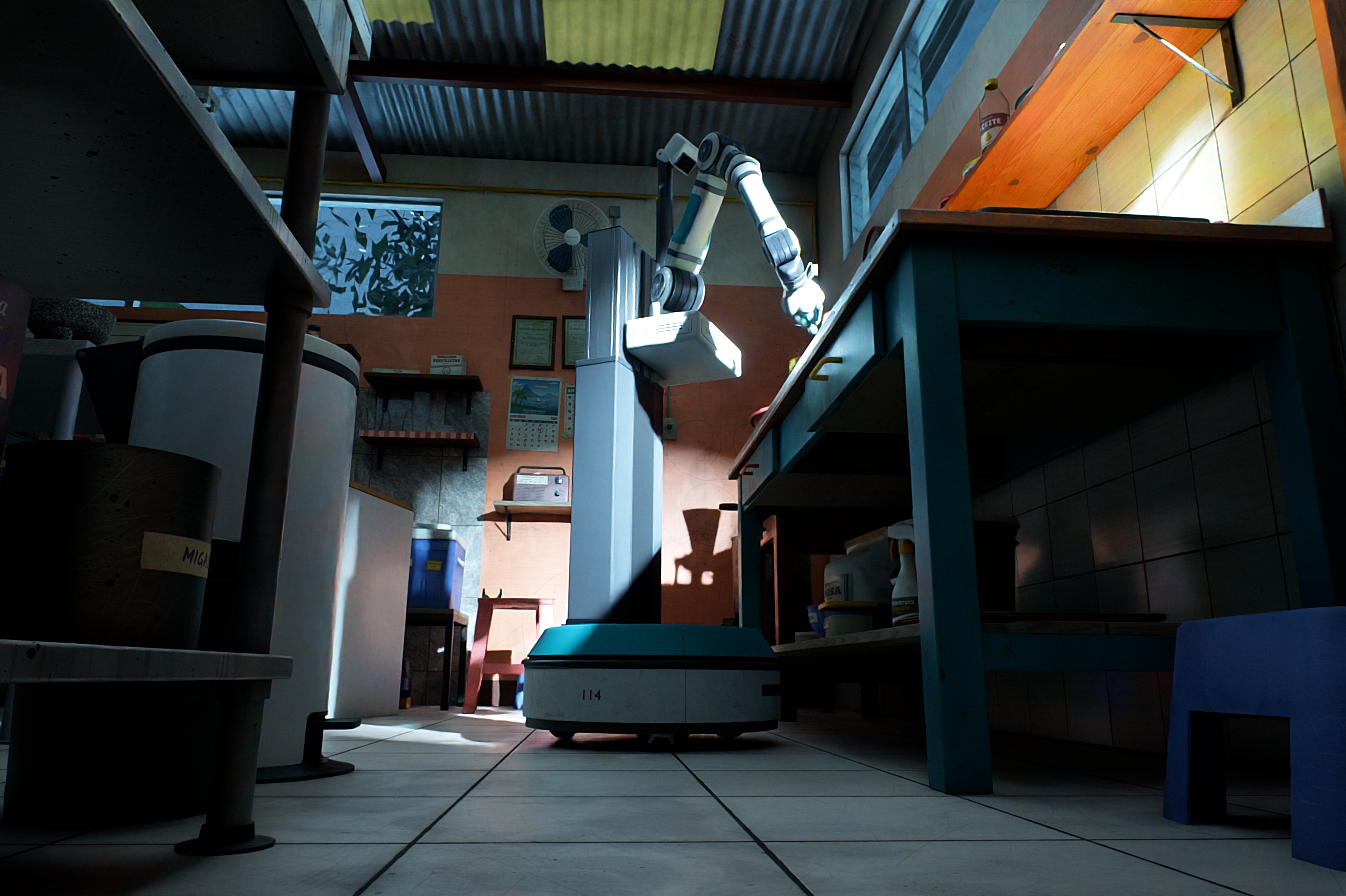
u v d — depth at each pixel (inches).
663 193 105.12
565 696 75.56
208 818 32.14
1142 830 37.46
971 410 74.43
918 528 53.60
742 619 118.09
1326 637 32.19
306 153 38.43
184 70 38.14
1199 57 71.92
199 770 39.42
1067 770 61.37
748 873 28.80
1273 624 34.82
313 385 57.90
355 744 78.40
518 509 176.33
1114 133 82.69
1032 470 97.97
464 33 164.31
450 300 191.02
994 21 110.74
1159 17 67.92
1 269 35.38
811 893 26.23
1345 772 30.47
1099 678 83.84
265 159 195.70
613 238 92.31
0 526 26.77
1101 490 84.36
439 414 184.91
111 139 26.63
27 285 36.84
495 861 30.33
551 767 60.70
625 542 86.25
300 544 55.67
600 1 156.95
